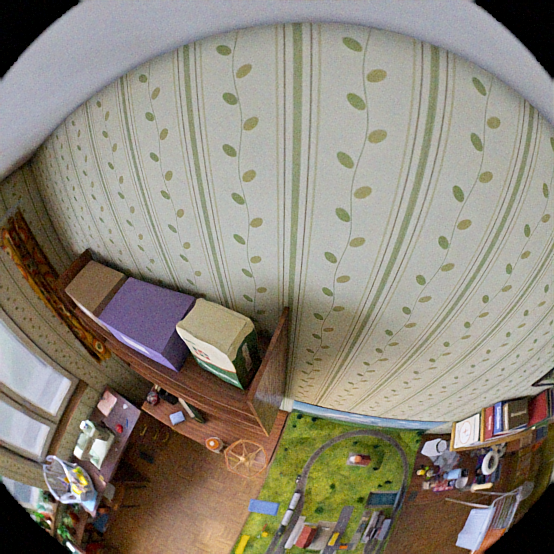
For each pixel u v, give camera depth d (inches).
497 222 8.58
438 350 18.34
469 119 5.84
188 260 21.20
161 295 23.74
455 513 27.67
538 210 6.02
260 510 32.27
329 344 23.29
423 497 28.84
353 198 12.04
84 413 42.78
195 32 5.41
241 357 18.11
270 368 18.60
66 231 29.33
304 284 18.27
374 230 12.94
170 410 51.02
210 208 15.92
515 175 6.04
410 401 28.88
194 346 18.22
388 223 12.25
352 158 10.40
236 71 8.27
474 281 11.99
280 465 41.91
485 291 11.98
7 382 18.03
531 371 14.36
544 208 5.57
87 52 2.54
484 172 7.29
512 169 5.96
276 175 12.61
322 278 17.18
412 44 4.33
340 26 4.96
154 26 3.32
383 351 21.23
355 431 47.28
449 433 41.91
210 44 6.94
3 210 15.81
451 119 6.45
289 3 3.30
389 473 36.75
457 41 2.20
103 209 20.37
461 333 15.69
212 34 6.22
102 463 34.59
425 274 13.52
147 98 10.13
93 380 48.84
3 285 18.99
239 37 6.50
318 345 24.10
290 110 9.49
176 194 15.88
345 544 22.17
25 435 17.55
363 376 26.40
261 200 14.19
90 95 9.12
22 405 21.18
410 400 28.59
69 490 18.83
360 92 7.61
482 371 18.20
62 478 20.10
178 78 8.89
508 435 17.74
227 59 7.72
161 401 52.59
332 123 9.37
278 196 13.60
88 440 33.57
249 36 6.40
